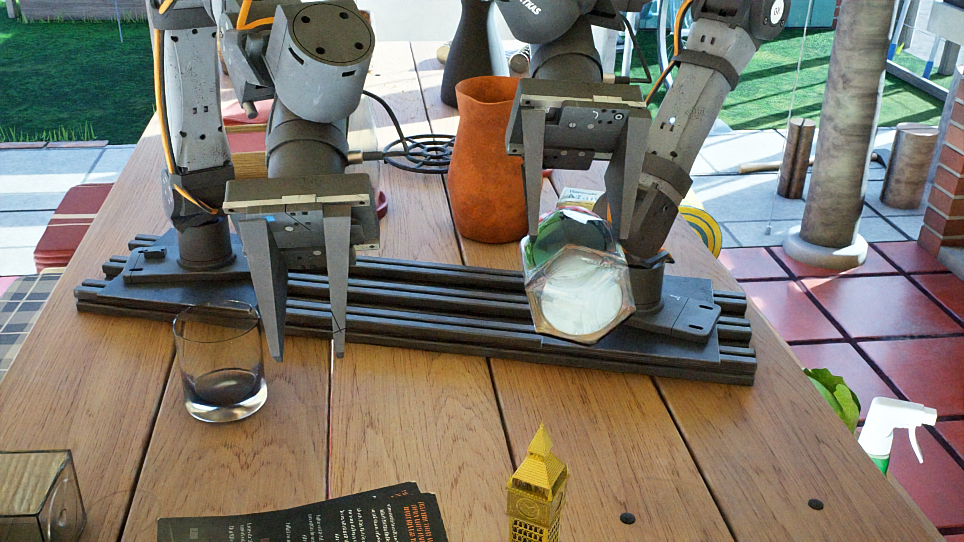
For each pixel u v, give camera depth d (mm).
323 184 641
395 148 1609
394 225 1328
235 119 1692
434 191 1442
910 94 4620
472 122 1211
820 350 2482
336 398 952
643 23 5677
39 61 4842
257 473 847
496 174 1221
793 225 3195
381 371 998
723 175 3611
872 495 836
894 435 2159
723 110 4329
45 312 1093
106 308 1085
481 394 964
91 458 860
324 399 951
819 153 2847
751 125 4143
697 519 804
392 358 1021
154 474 843
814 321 2617
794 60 5163
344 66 620
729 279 1201
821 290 2781
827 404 959
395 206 1388
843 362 2431
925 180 3307
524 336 1008
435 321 1036
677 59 991
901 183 3303
